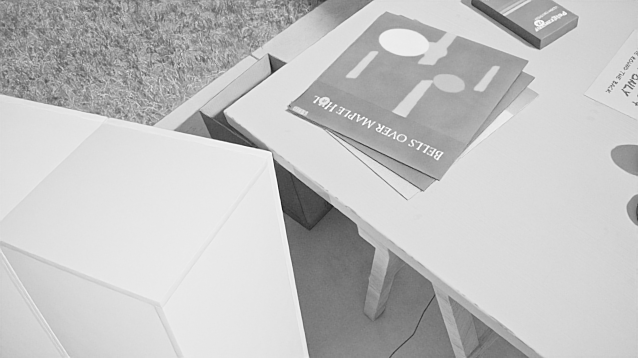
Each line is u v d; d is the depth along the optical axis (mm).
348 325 1647
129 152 1107
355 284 1721
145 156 1093
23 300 1100
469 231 896
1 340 1376
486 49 1110
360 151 1019
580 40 1103
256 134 1088
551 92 1035
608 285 804
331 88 1112
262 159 1057
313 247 1819
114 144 1130
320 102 1093
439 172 956
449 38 1144
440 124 1017
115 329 979
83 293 940
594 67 1055
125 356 1043
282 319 1276
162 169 1060
